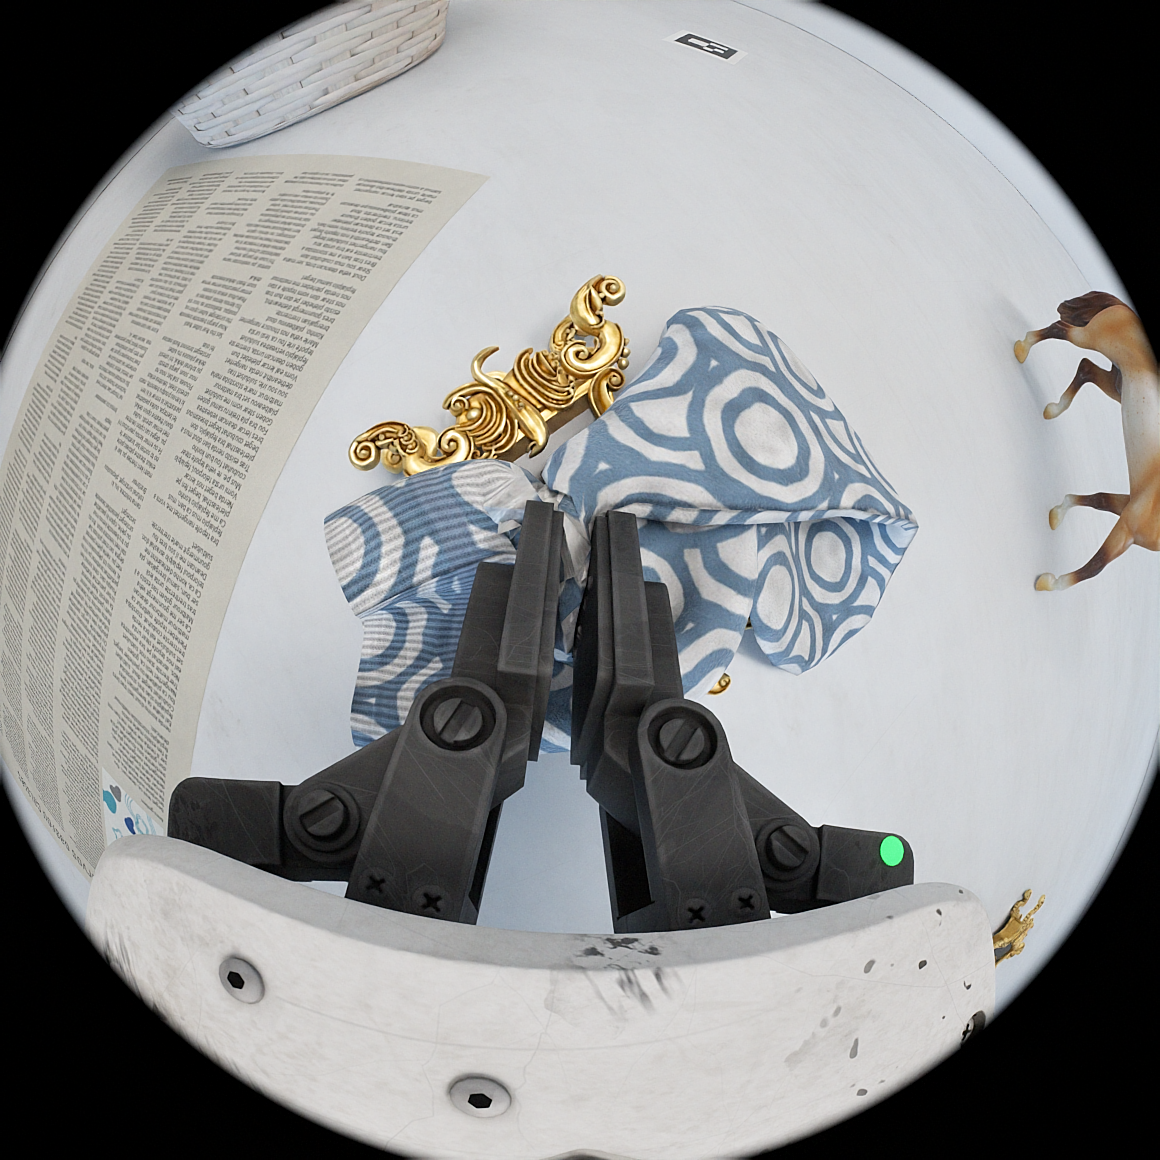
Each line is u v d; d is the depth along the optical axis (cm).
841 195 16.1
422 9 8.9
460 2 14.9
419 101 14.0
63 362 11.4
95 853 10.5
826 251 15.6
